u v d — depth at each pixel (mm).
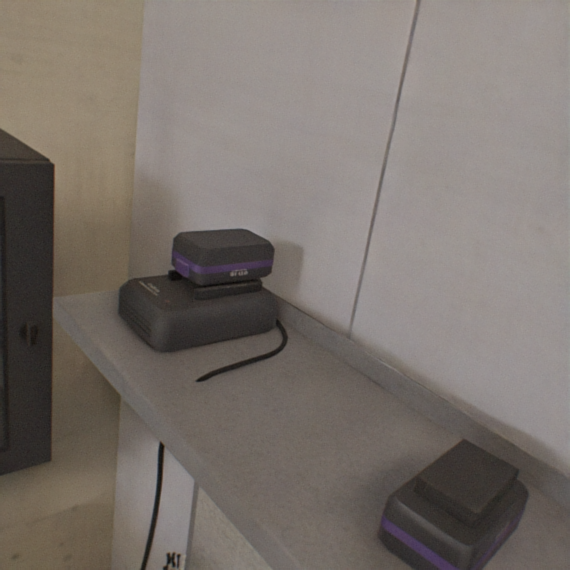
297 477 522
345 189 772
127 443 1422
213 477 511
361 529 475
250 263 747
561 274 567
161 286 741
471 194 631
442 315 678
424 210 680
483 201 622
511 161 593
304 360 729
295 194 849
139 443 1368
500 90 593
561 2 538
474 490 443
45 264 850
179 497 1244
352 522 481
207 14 962
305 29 794
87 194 1185
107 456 1465
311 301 849
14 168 776
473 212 632
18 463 942
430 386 703
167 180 1126
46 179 807
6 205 786
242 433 569
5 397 885
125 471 1452
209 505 1025
